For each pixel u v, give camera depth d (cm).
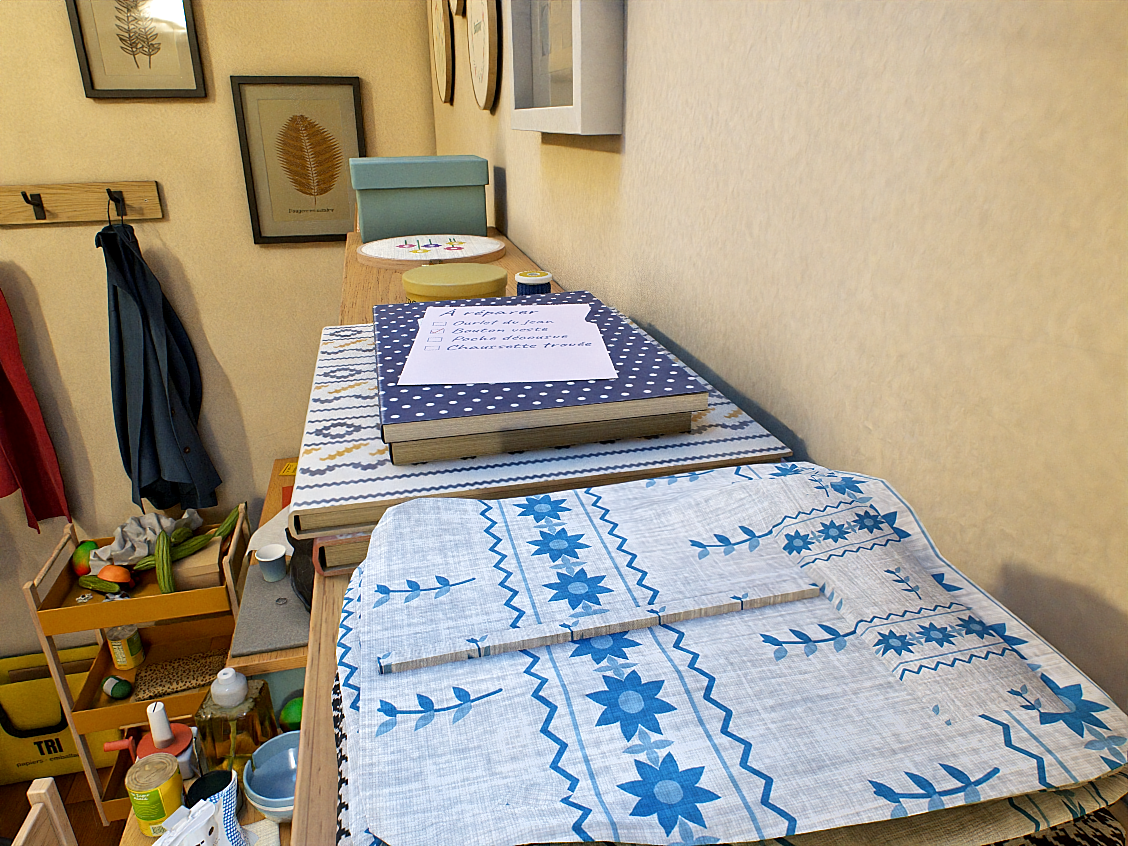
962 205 24.3
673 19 44.7
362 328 53.0
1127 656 20.2
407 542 19.8
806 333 34.1
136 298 185.8
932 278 26.0
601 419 34.2
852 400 31.2
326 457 33.7
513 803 12.5
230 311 203.4
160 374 192.4
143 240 191.9
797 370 35.2
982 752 13.4
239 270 200.1
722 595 17.4
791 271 34.8
